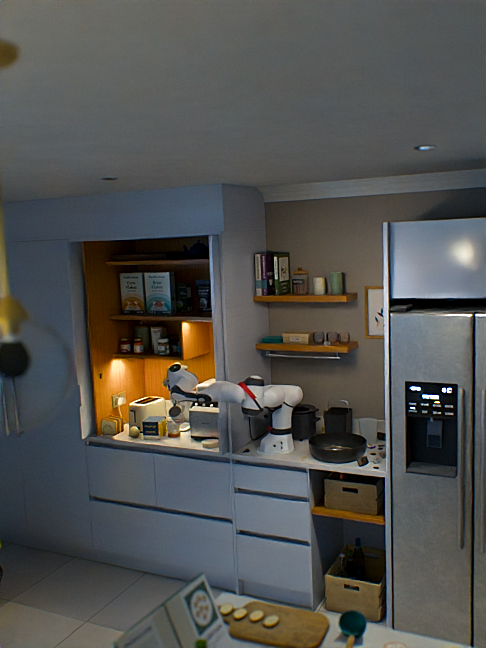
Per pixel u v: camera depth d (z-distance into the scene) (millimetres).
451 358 3090
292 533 3751
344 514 3620
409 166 3201
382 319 3946
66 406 4357
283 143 2265
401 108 1729
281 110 1688
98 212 4055
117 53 1131
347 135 2147
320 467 3593
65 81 1305
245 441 4010
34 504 4619
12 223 4372
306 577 3753
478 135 2270
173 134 1985
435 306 3374
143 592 4083
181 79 1328
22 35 1016
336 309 4074
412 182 3743
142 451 4195
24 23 963
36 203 4258
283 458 3717
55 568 4438
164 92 1435
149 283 4337
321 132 2064
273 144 2278
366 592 3670
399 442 3259
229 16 970
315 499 3761
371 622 3664
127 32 1023
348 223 3963
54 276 4242
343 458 3569
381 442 3931
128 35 1038
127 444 4174
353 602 3714
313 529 3742
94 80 1307
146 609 3891
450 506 3193
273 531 3804
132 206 3940
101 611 3890
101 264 4303
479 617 3210
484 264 3073
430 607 3312
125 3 901
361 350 4042
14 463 4647
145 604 3945
